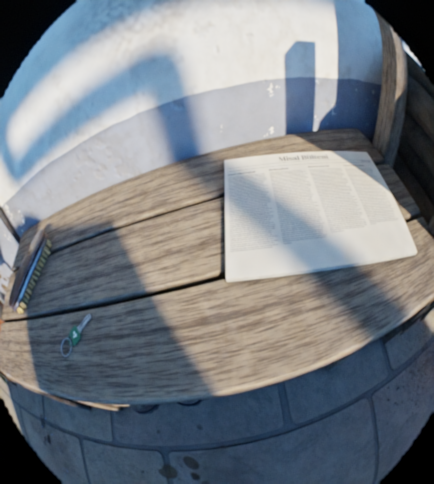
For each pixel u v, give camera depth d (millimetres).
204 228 309
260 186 325
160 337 238
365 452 379
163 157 415
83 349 240
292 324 221
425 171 324
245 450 486
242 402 564
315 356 199
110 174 415
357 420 452
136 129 362
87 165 386
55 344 248
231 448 495
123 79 291
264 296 244
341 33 254
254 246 272
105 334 248
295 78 333
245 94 351
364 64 296
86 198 414
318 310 223
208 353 221
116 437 532
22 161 315
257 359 210
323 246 255
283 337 216
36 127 283
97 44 229
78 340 245
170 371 216
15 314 288
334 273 241
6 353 241
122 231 337
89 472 436
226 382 203
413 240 236
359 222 263
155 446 519
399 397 432
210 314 243
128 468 470
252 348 216
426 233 235
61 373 223
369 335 194
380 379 494
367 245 243
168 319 248
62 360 234
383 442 368
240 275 255
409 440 289
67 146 342
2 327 276
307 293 236
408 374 459
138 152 396
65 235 367
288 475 418
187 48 278
